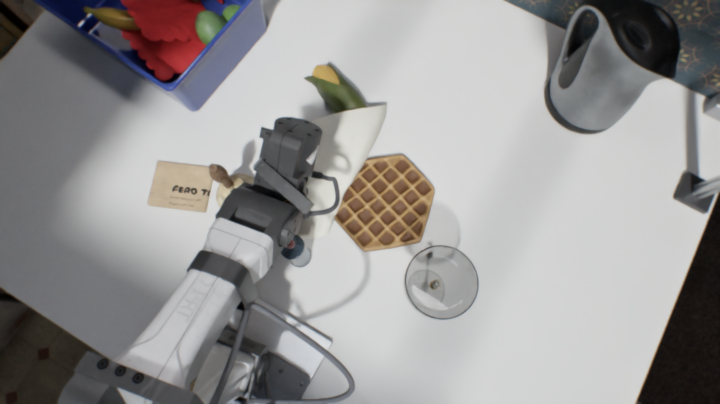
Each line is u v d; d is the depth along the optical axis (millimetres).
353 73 901
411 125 874
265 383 637
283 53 912
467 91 893
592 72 745
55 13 779
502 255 813
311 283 799
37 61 905
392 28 927
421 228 807
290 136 500
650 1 779
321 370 763
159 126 871
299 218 522
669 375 1563
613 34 688
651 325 784
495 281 801
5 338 1525
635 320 786
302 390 737
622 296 796
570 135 871
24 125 871
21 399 1533
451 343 775
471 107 884
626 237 822
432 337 777
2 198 835
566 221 829
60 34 920
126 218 826
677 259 812
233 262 430
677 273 806
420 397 753
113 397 353
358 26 928
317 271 804
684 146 866
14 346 1576
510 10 939
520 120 878
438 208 834
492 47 917
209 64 808
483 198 839
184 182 839
